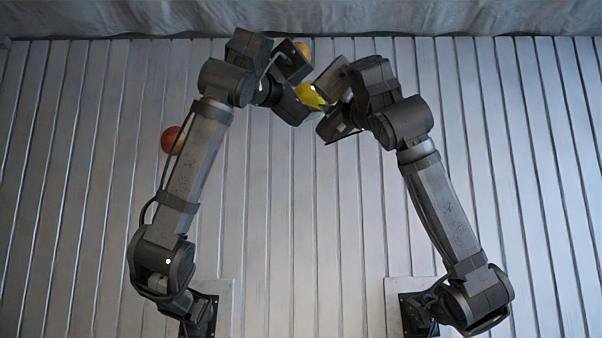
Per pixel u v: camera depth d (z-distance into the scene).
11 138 1.281
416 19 1.314
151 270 0.750
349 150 1.260
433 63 1.344
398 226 1.196
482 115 1.295
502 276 0.706
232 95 0.730
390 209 1.209
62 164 1.245
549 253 1.184
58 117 1.301
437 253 1.174
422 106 0.680
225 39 1.367
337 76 0.786
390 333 1.098
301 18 1.309
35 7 1.258
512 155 1.261
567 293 1.144
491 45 1.364
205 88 0.738
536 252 1.176
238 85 0.728
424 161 0.679
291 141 1.281
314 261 1.179
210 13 1.284
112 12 1.291
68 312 1.127
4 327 1.116
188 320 0.968
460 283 0.702
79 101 1.306
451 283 0.736
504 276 0.706
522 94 1.328
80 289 1.144
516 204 1.214
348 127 0.840
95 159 1.250
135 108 1.297
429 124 0.685
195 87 1.318
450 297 0.714
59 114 1.291
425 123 0.682
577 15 1.296
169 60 1.358
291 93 0.890
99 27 1.333
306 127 1.280
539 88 1.320
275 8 1.281
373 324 1.121
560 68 1.342
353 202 1.215
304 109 0.886
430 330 1.025
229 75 0.728
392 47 1.374
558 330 1.117
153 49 1.356
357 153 1.270
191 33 1.524
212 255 1.171
